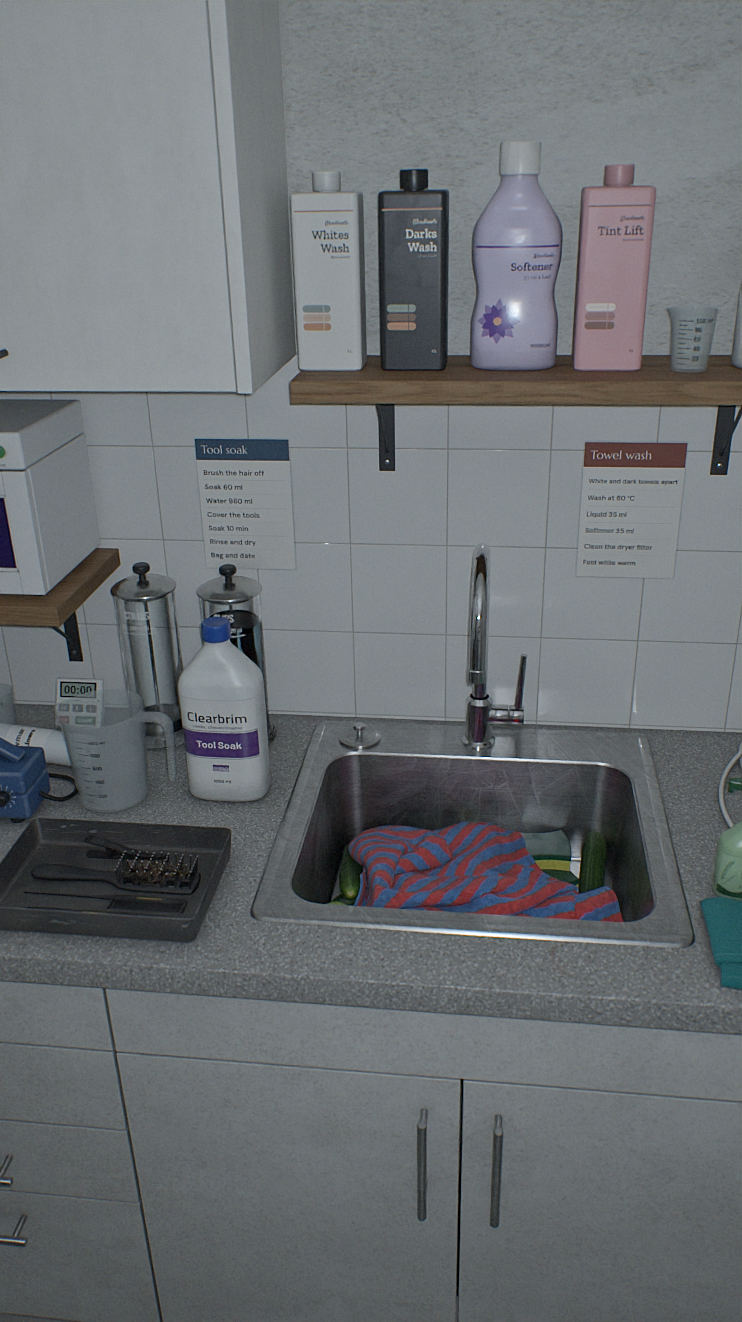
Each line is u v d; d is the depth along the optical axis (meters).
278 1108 1.341
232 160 1.139
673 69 1.293
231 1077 1.327
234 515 1.612
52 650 1.760
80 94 1.129
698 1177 1.303
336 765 1.627
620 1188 1.328
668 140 1.327
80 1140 1.414
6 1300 1.594
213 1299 1.530
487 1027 1.238
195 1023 1.293
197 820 1.475
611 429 1.490
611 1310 1.433
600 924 1.253
